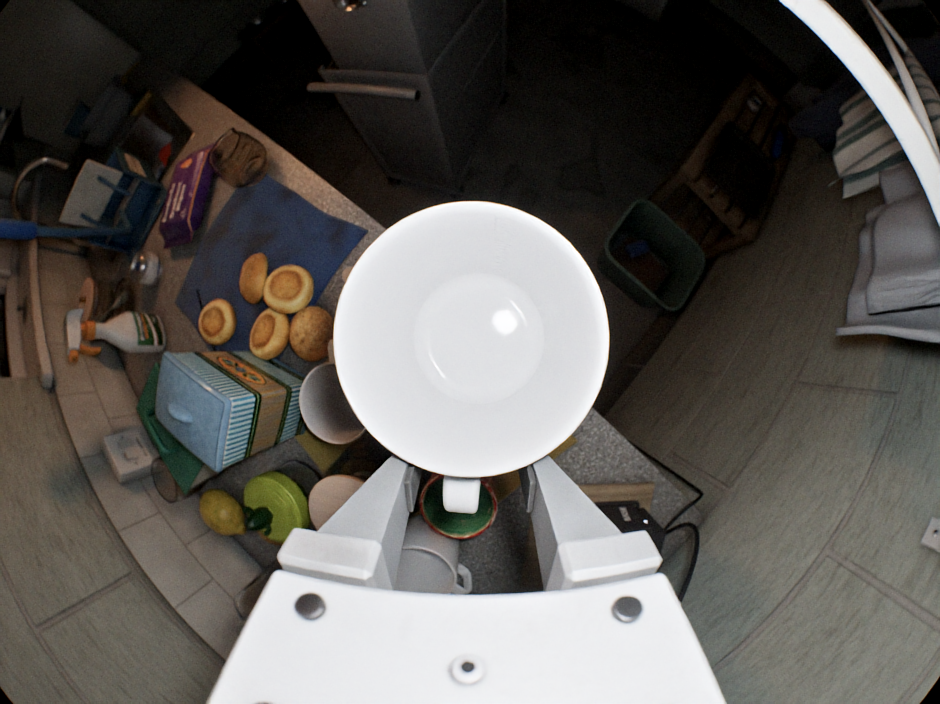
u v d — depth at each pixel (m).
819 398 0.306
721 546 0.322
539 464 0.108
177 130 0.475
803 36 0.594
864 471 0.168
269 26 1.121
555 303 0.143
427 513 0.340
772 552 0.236
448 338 0.191
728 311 0.742
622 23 1.248
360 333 0.119
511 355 0.189
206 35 0.954
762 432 0.395
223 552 0.409
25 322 0.262
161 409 0.260
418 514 0.424
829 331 0.340
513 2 1.306
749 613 0.200
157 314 0.470
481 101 1.015
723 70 1.189
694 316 0.938
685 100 1.229
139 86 0.520
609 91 1.269
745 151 0.780
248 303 0.446
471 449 0.120
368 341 0.127
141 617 0.189
